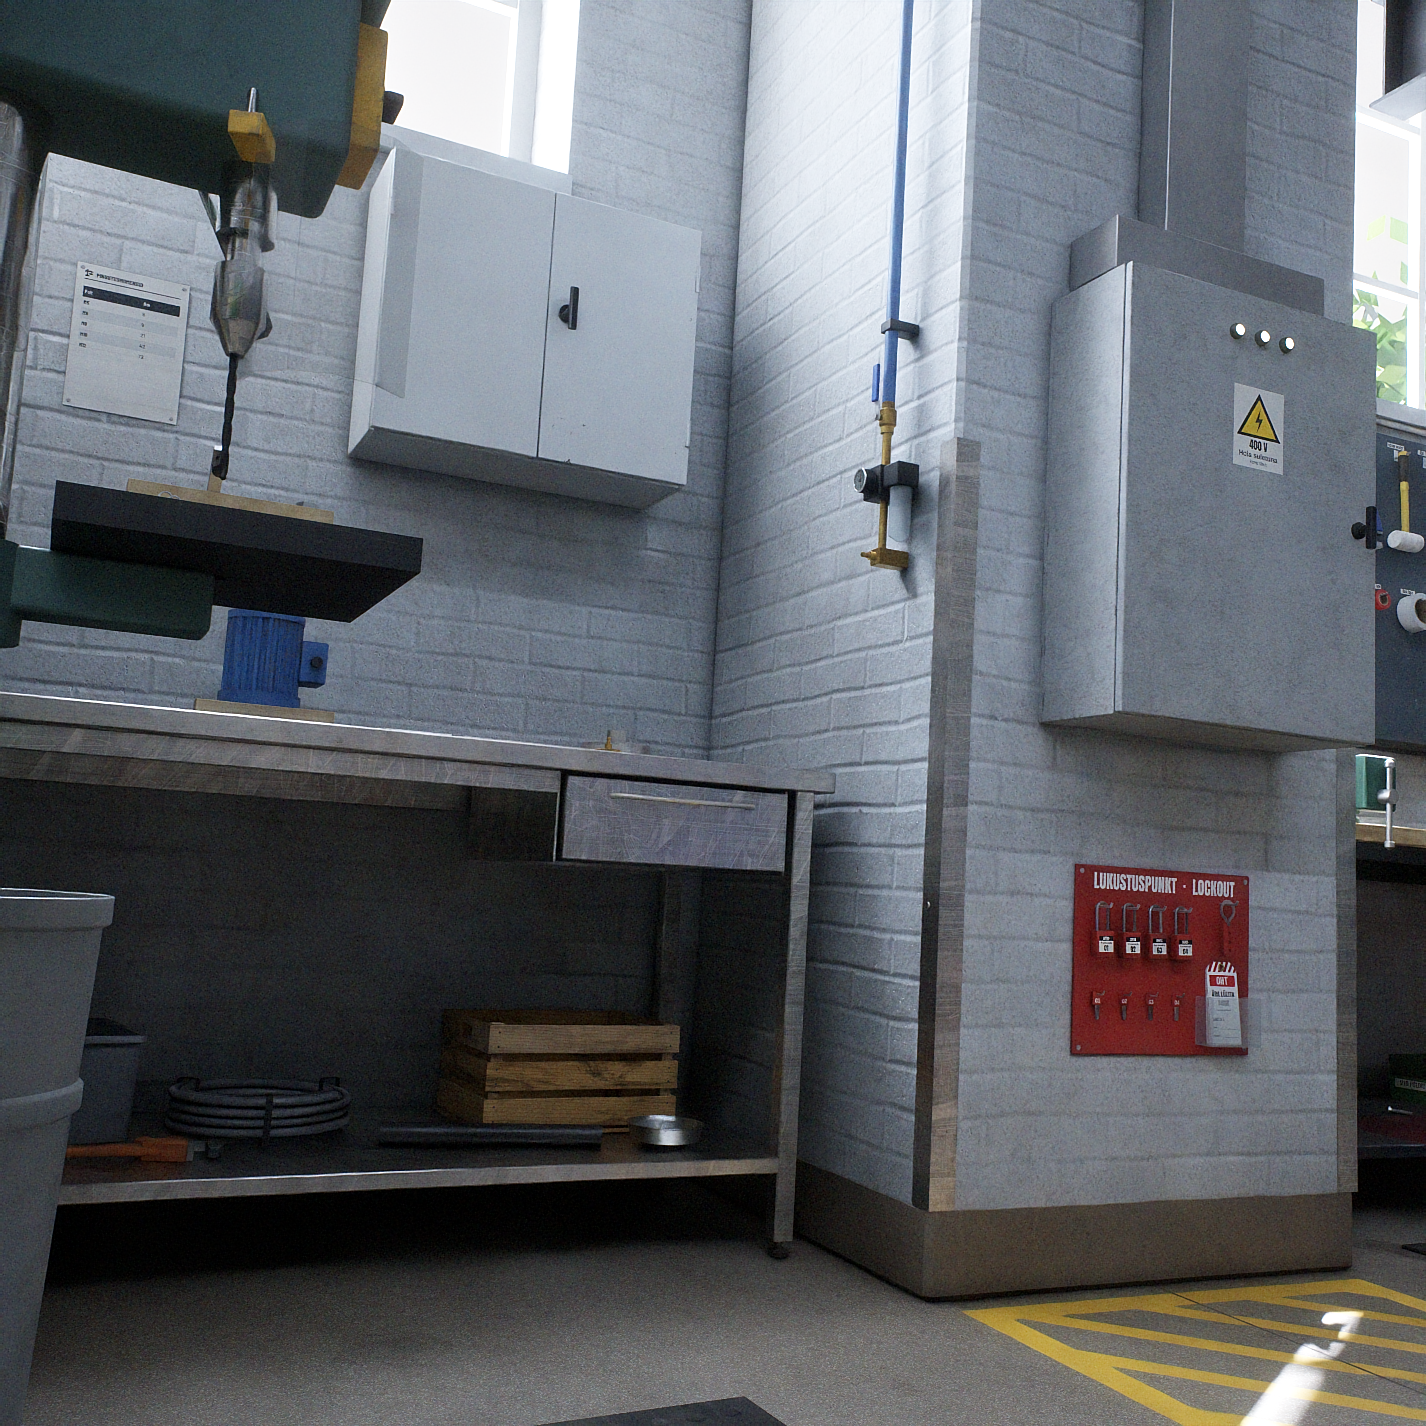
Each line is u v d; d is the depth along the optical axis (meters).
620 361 3.124
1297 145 3.015
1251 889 2.782
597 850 2.537
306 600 1.360
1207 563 2.510
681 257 3.212
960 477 2.563
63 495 1.089
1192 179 2.765
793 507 3.128
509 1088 2.692
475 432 2.965
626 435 3.115
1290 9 3.039
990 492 2.592
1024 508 2.622
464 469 3.133
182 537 1.123
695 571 3.432
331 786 2.947
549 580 3.268
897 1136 2.511
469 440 2.958
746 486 3.361
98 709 2.181
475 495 3.208
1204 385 2.543
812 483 3.059
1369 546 2.641
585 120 3.409
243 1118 2.488
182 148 1.284
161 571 1.227
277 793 2.899
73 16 1.194
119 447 2.893
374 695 3.071
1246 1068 2.736
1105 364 2.530
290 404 3.048
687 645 3.405
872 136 2.979
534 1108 2.712
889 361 2.702
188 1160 2.332
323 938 2.982
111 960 2.805
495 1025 2.690
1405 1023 4.338
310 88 1.275
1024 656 2.593
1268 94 2.990
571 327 3.035
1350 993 2.869
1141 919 2.647
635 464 3.118
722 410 3.502
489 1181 2.408
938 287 2.682
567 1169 2.469
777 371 3.273
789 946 2.693
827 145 3.163
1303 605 2.602
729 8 3.610
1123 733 2.678
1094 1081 2.578
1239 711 2.512
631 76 3.473
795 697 3.027
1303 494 2.627
